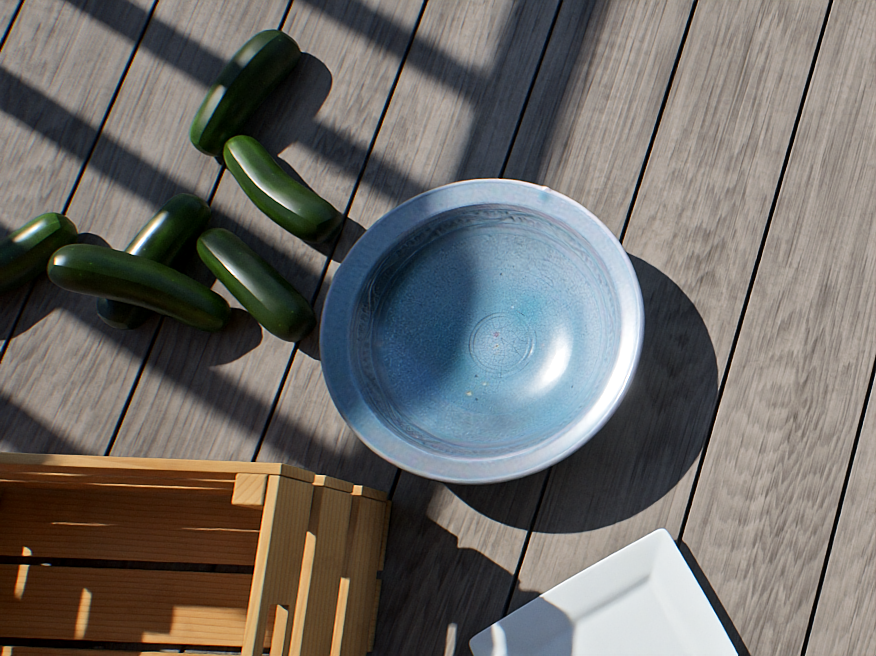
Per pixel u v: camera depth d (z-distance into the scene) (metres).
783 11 1.080
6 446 0.984
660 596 0.943
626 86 1.062
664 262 1.021
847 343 1.003
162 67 1.069
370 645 0.933
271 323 0.966
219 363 1.001
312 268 1.021
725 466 0.977
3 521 0.957
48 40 1.076
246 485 0.764
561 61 1.069
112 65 1.070
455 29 1.077
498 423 0.959
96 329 1.009
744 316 1.013
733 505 0.969
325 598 0.844
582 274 0.976
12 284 0.996
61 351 1.004
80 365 1.001
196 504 0.959
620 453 0.980
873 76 1.064
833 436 0.983
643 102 1.058
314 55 1.071
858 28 1.075
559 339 0.985
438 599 0.952
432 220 0.967
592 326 0.973
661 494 0.972
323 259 1.023
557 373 0.976
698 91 1.061
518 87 1.062
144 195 1.039
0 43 1.076
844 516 0.967
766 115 1.055
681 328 1.006
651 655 0.933
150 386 0.996
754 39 1.073
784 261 1.021
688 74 1.065
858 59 1.068
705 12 1.080
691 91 1.061
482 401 0.972
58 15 1.082
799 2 1.082
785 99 1.058
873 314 1.009
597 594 0.939
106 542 0.952
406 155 1.047
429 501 0.971
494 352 0.986
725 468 0.977
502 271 0.997
